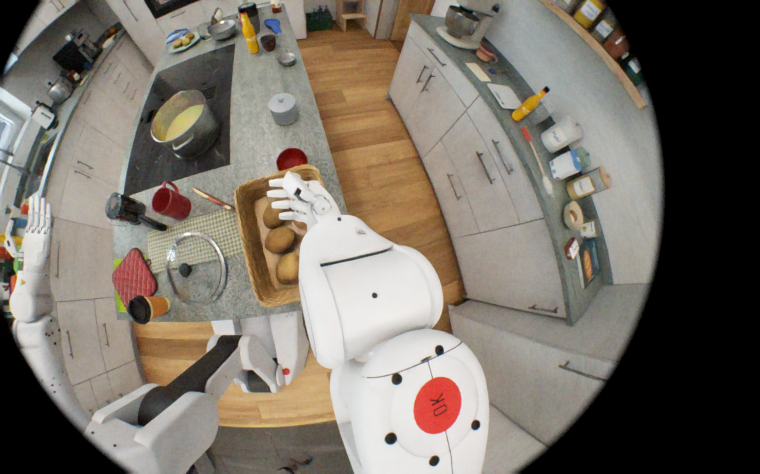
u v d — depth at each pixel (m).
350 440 0.067
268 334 0.929
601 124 0.366
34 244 0.172
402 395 0.059
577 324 0.336
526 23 0.539
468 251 1.112
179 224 0.518
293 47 0.791
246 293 0.460
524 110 0.590
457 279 1.275
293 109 0.585
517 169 0.668
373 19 2.093
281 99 0.558
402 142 1.672
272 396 0.999
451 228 1.279
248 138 0.615
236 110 0.659
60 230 0.687
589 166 0.468
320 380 1.055
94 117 1.056
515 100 0.690
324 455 0.791
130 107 1.531
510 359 0.533
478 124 0.845
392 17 1.928
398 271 0.120
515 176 0.687
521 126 0.655
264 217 0.471
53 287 0.528
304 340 0.971
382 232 1.415
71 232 0.776
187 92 0.545
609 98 0.294
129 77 1.472
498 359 0.609
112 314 0.920
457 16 0.691
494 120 0.734
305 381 1.051
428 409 0.053
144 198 0.548
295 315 0.906
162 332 1.121
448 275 1.290
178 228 0.514
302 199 0.208
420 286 0.112
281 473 0.696
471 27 0.706
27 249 0.155
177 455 0.132
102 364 0.633
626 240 0.286
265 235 0.502
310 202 0.231
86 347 0.585
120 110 1.383
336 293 0.106
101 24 1.199
